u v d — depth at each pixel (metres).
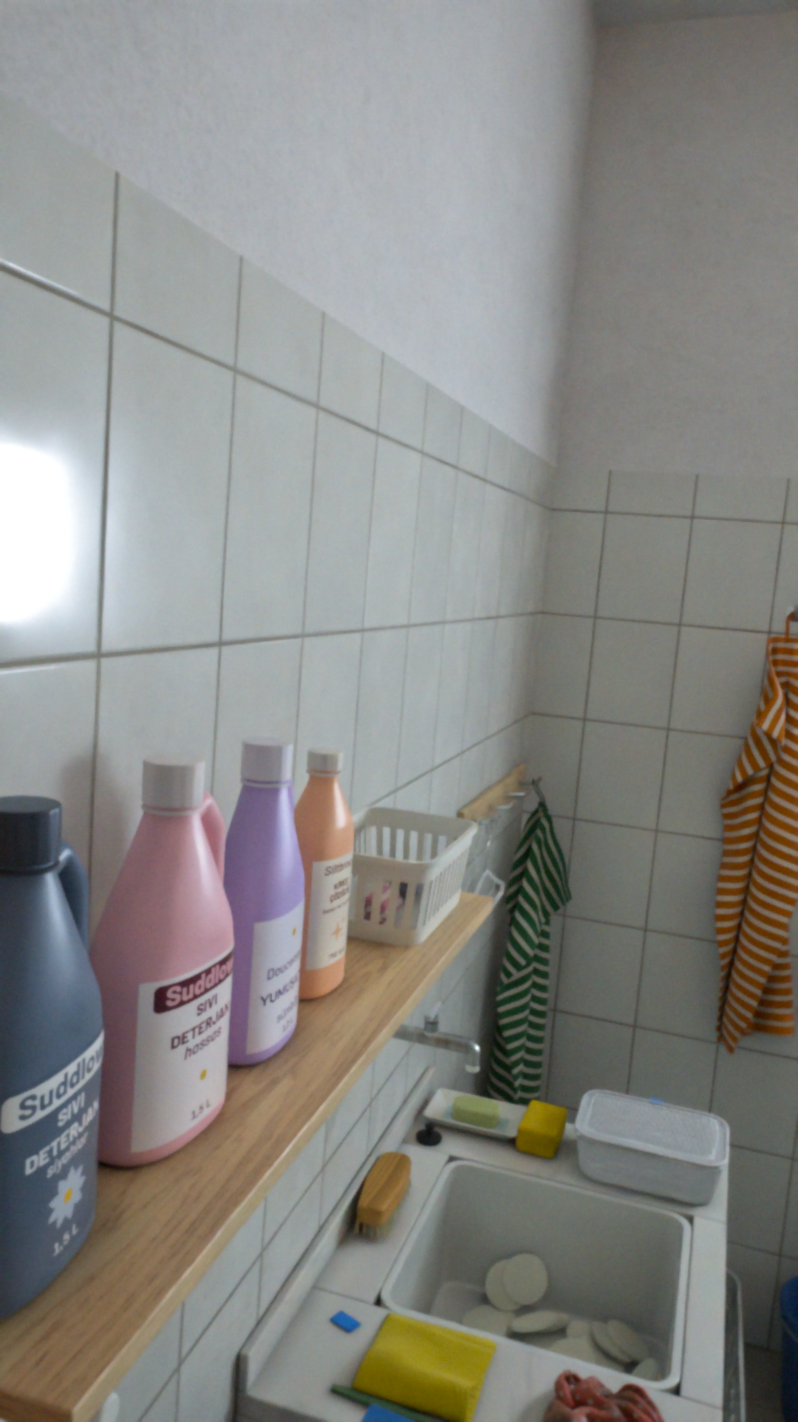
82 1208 0.626
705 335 2.431
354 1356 1.329
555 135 2.135
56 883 0.590
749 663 2.476
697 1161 1.687
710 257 2.410
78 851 0.819
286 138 1.015
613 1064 2.677
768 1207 2.596
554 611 2.602
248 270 0.973
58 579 0.756
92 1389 0.533
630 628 2.550
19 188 0.673
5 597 0.704
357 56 1.153
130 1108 0.710
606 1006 2.666
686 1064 2.620
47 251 0.705
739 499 2.445
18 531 0.709
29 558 0.723
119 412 0.804
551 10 1.978
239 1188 0.707
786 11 2.310
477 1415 1.252
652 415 2.484
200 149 0.871
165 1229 0.659
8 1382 0.532
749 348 2.405
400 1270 1.504
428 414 1.544
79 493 0.768
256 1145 0.760
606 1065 2.682
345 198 1.166
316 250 1.109
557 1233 1.746
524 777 2.545
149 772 0.726
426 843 1.814
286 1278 1.390
